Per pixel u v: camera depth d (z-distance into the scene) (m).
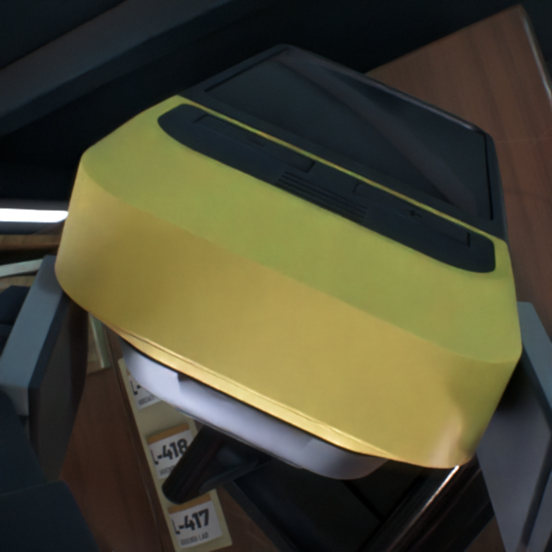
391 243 0.126
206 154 0.131
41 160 0.973
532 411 0.122
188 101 0.153
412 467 0.469
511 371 0.123
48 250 0.572
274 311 0.120
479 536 0.467
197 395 0.138
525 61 0.452
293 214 0.125
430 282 0.123
